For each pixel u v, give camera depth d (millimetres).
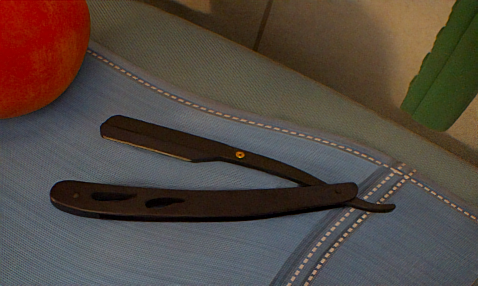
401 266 241
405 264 242
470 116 285
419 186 265
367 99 311
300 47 304
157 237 229
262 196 237
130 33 286
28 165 234
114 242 224
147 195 228
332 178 257
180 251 227
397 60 280
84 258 219
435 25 251
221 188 244
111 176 238
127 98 259
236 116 265
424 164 276
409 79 286
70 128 246
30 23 187
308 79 294
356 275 235
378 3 257
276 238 238
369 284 234
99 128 248
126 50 279
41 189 230
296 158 259
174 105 262
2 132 240
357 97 314
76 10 204
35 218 223
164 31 291
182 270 224
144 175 241
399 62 280
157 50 283
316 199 241
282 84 285
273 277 229
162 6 326
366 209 247
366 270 237
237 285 225
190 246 229
